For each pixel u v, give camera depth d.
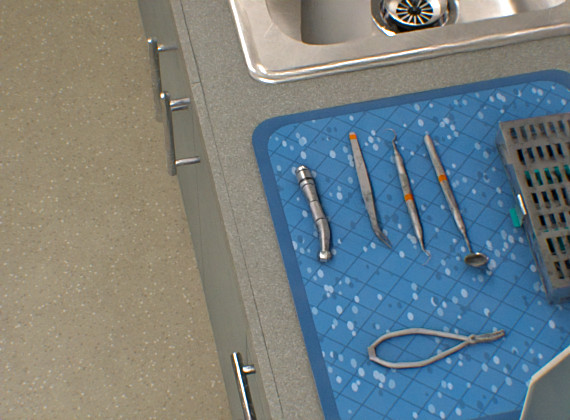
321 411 1.512
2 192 2.762
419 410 1.508
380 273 1.593
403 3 2.073
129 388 2.549
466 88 1.724
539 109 1.709
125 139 2.826
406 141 1.685
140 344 2.594
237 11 1.786
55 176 2.781
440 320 1.563
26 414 2.523
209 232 2.206
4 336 2.602
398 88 1.731
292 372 1.535
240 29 1.771
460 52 1.758
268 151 1.677
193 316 2.624
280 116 1.704
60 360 2.577
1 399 2.537
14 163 2.796
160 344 2.594
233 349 2.161
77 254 2.691
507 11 2.051
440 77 1.739
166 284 2.658
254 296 1.583
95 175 2.782
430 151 1.669
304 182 1.638
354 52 1.757
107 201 2.752
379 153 1.676
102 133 2.834
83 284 2.658
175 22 1.783
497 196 1.646
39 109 2.864
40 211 2.740
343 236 1.618
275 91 1.728
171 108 2.188
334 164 1.668
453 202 1.632
